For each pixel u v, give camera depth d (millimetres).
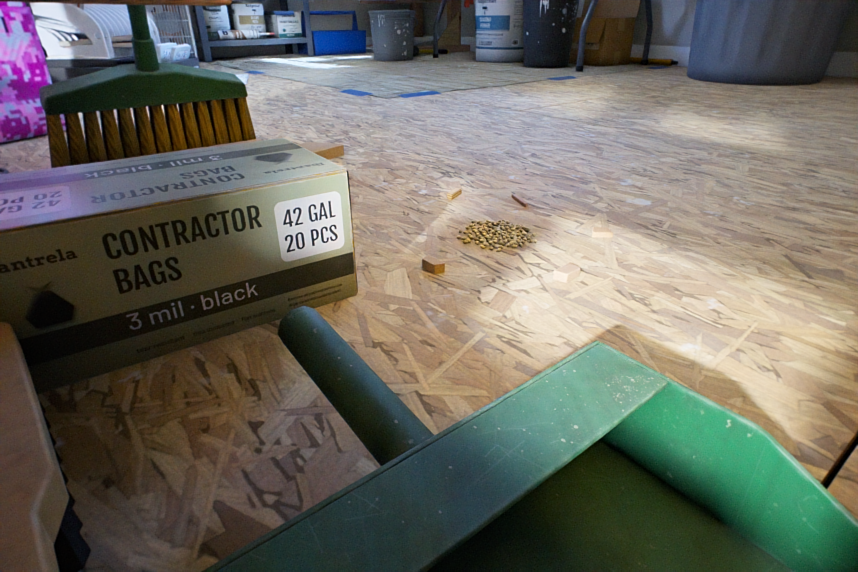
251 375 342
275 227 374
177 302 353
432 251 519
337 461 275
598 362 251
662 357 357
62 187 354
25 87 988
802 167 793
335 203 395
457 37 3244
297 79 1912
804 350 363
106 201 326
